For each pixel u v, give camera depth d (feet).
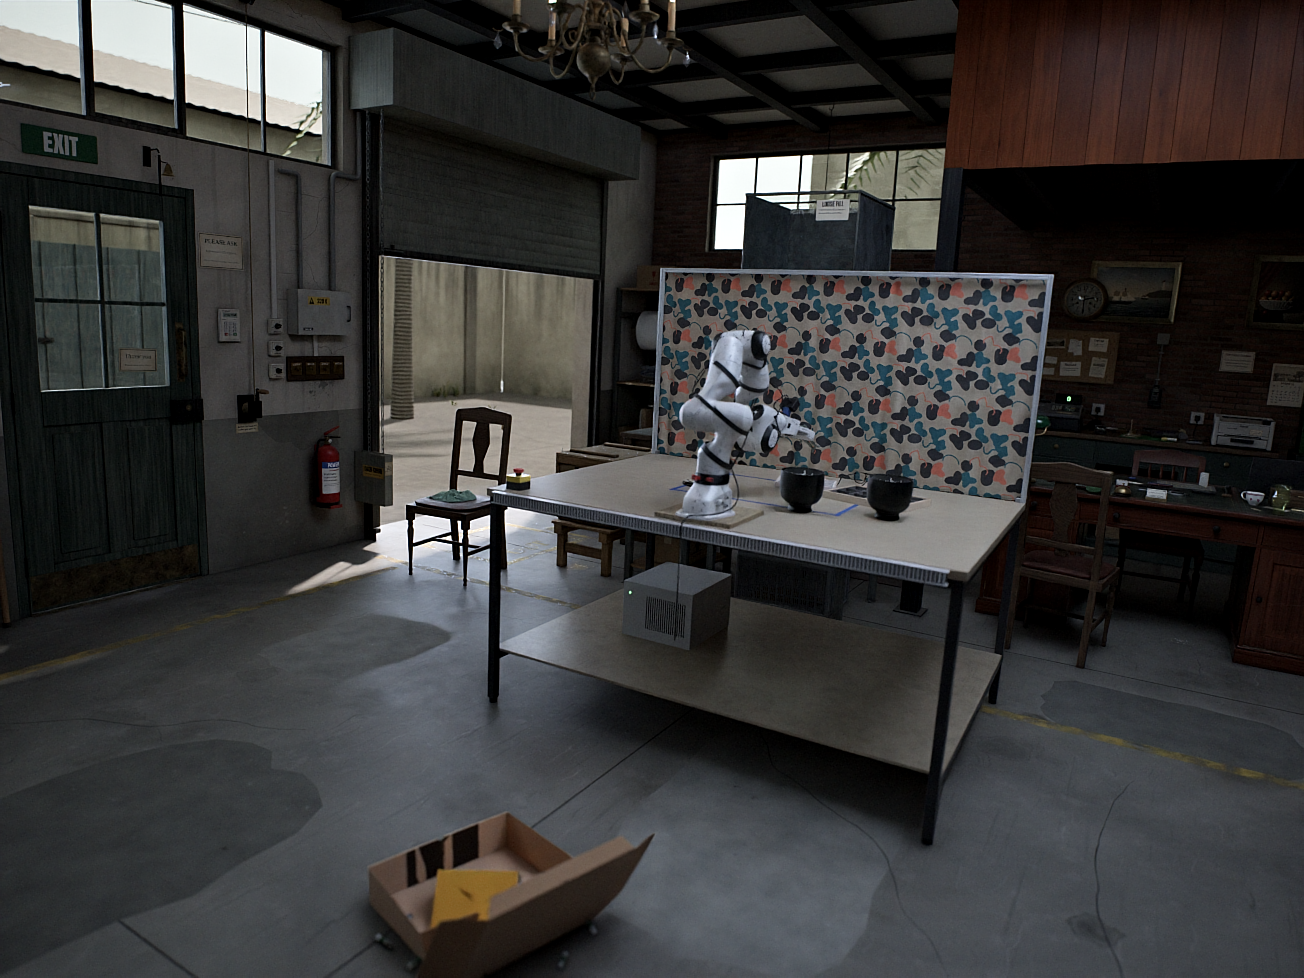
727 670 11.113
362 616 14.553
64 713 10.572
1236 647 14.224
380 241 18.510
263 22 15.996
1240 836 9.094
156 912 7.194
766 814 9.192
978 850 8.694
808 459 13.411
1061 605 15.580
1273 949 7.344
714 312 13.844
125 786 9.054
